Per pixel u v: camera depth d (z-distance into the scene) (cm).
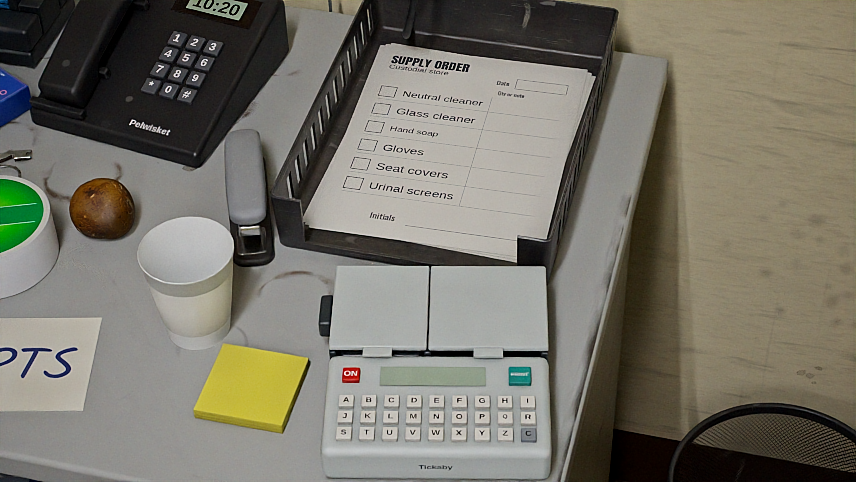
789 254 188.6
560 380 137.7
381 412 130.3
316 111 155.0
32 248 144.4
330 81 158.1
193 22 164.8
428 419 129.7
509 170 155.9
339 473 129.4
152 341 141.8
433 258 147.8
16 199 147.9
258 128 162.0
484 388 131.9
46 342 141.8
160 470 131.7
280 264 148.2
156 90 160.6
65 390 137.8
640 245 193.5
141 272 147.9
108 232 149.1
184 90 160.1
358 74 166.8
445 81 165.8
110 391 137.8
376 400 130.9
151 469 131.8
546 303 137.8
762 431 198.0
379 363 134.1
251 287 146.2
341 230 150.5
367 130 160.6
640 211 189.9
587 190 154.5
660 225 190.6
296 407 136.1
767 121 176.4
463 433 128.2
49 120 161.4
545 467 128.3
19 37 166.5
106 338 142.1
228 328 142.1
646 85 165.6
